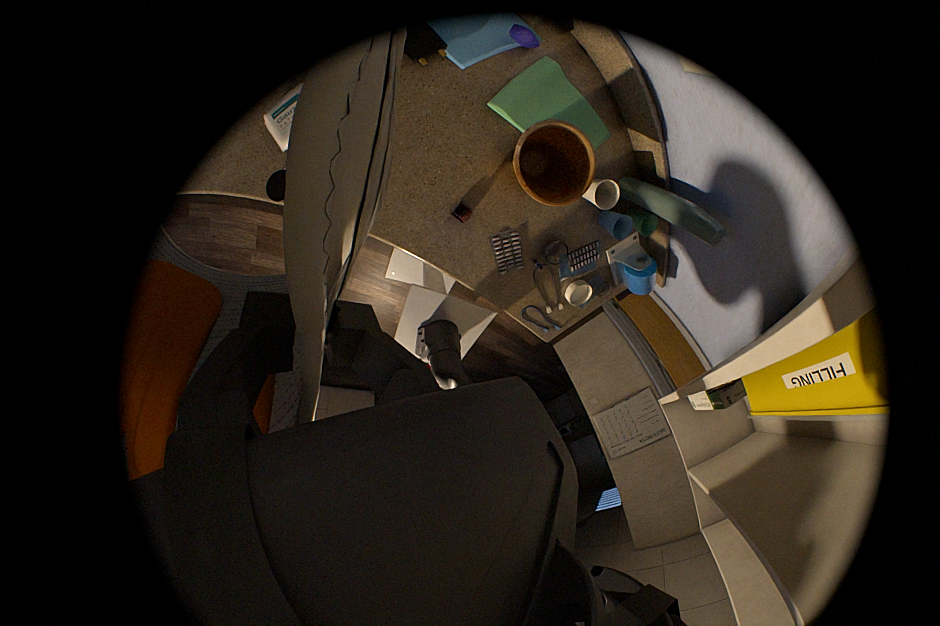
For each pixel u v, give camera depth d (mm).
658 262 394
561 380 4091
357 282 860
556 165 157
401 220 218
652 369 1389
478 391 58
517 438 60
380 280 939
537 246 367
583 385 2053
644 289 423
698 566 583
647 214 227
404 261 890
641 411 1582
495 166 168
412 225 237
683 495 1153
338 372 1493
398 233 239
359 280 856
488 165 164
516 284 473
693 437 396
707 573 456
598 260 435
